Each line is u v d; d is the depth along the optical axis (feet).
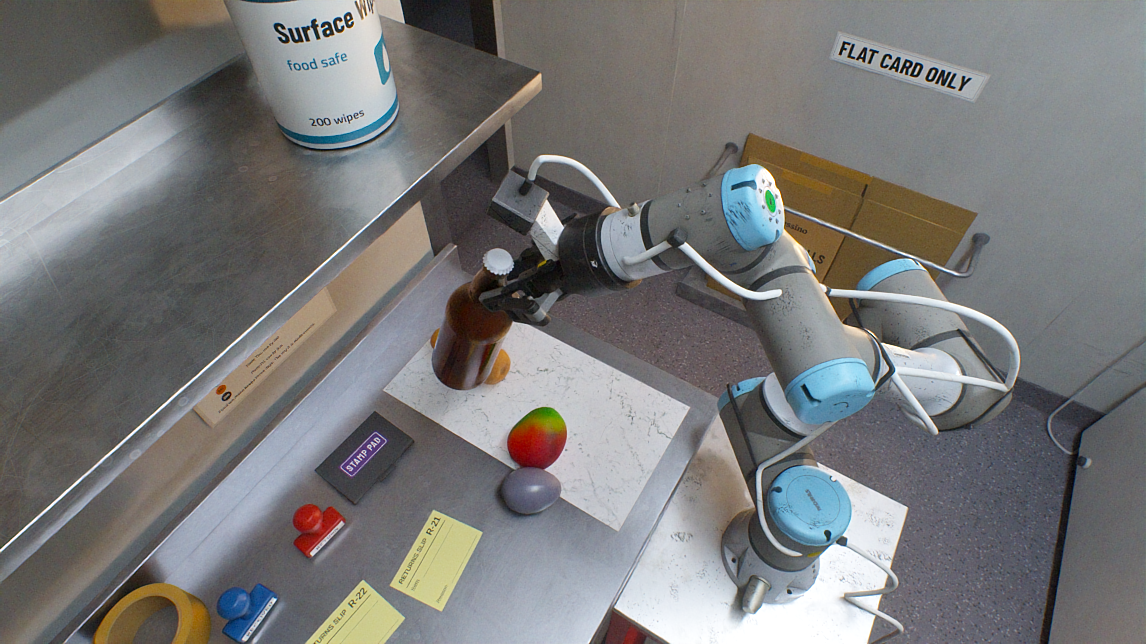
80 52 1.652
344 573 2.632
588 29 6.142
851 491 3.094
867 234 5.897
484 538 2.716
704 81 5.861
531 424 2.766
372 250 3.033
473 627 2.509
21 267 1.620
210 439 2.649
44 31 1.566
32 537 1.243
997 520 5.747
